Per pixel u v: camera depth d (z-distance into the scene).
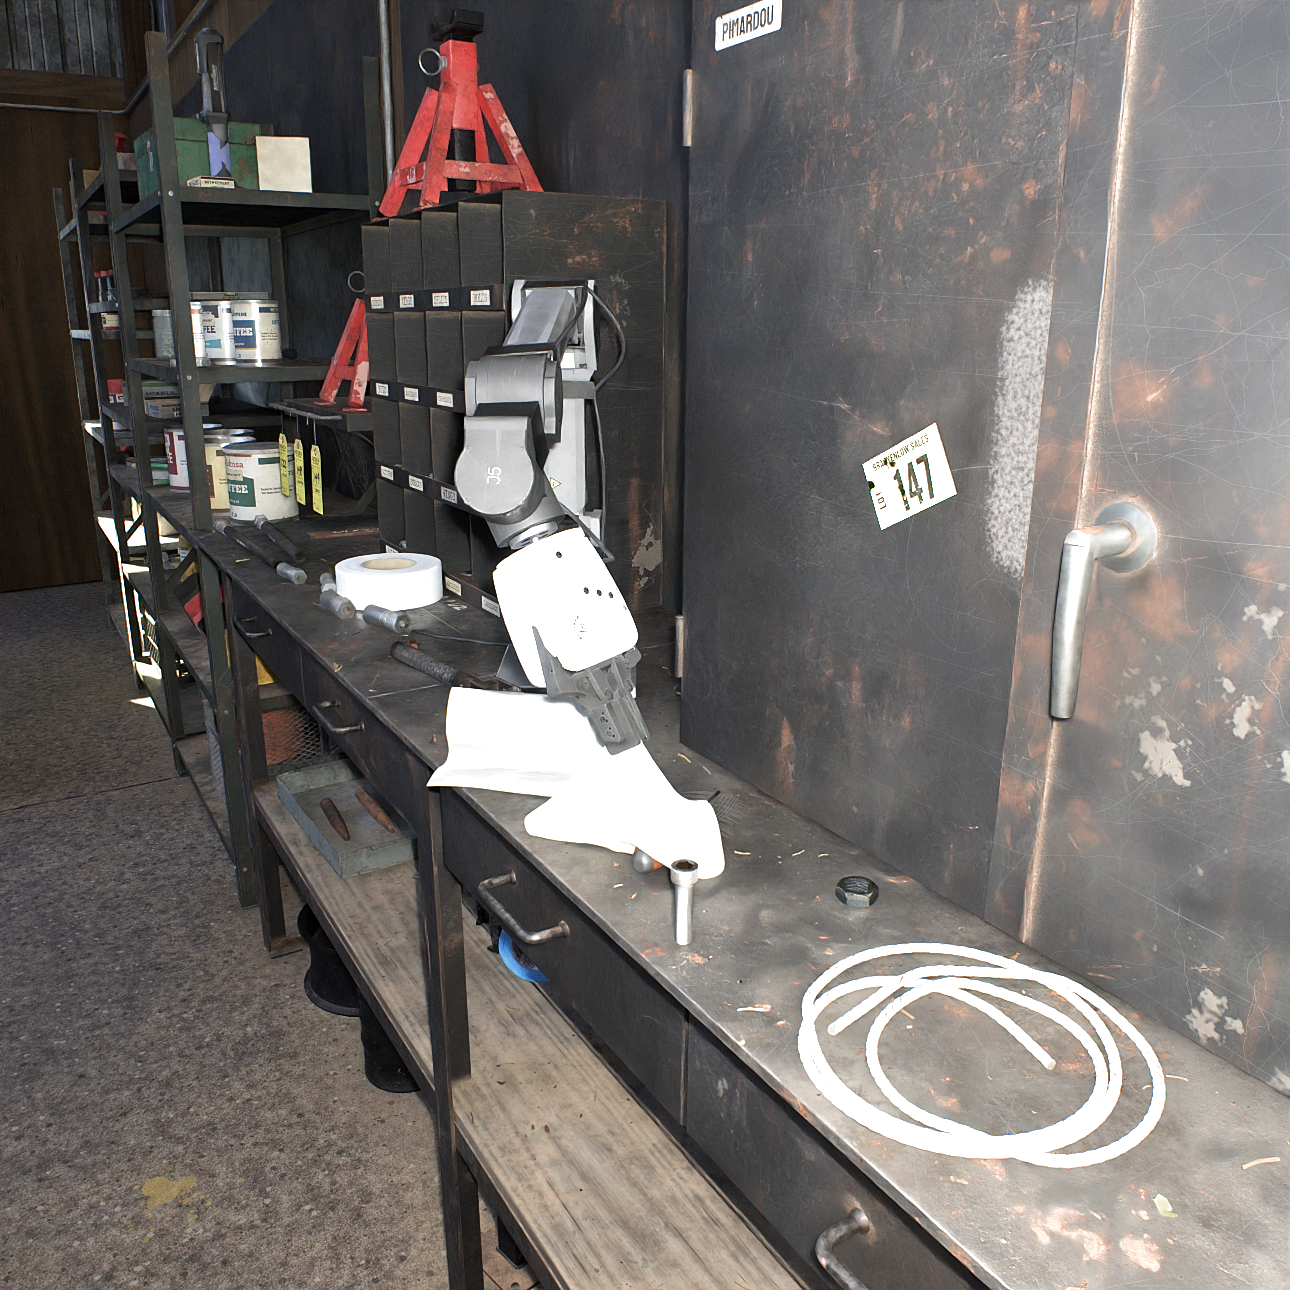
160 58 1.994
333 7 2.399
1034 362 0.630
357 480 2.749
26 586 5.490
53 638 4.656
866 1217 0.628
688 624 0.996
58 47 5.121
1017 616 0.669
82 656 4.407
